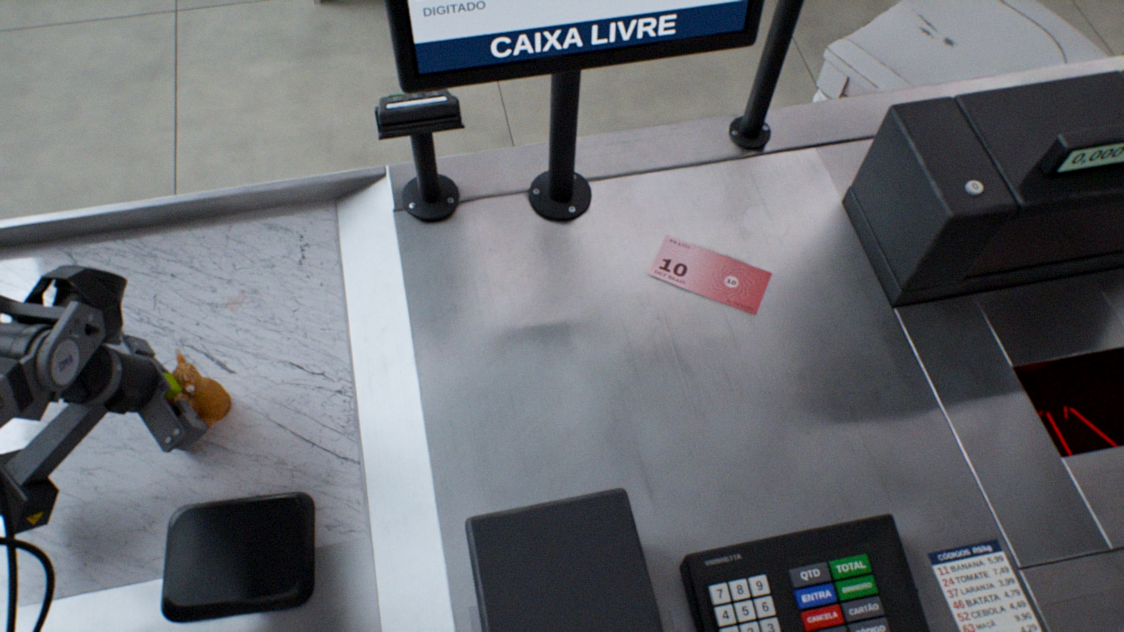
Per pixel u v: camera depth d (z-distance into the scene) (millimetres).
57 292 799
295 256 1092
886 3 2611
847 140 1160
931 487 918
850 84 1840
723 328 1013
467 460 926
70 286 784
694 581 824
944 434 949
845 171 1136
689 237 1079
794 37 2533
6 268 1077
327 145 2303
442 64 805
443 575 865
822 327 1015
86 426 848
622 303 1029
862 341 1006
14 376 675
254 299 1059
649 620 715
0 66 2431
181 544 890
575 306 1026
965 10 1902
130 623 867
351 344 1031
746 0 819
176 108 2364
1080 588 867
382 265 1063
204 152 2285
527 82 2429
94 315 761
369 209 1110
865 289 1043
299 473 947
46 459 832
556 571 734
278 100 2382
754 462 929
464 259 1058
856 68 1796
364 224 1102
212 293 1062
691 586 826
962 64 1819
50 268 1078
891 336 1010
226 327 1038
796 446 939
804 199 1111
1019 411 964
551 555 741
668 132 1161
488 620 713
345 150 2295
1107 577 873
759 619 816
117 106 2362
